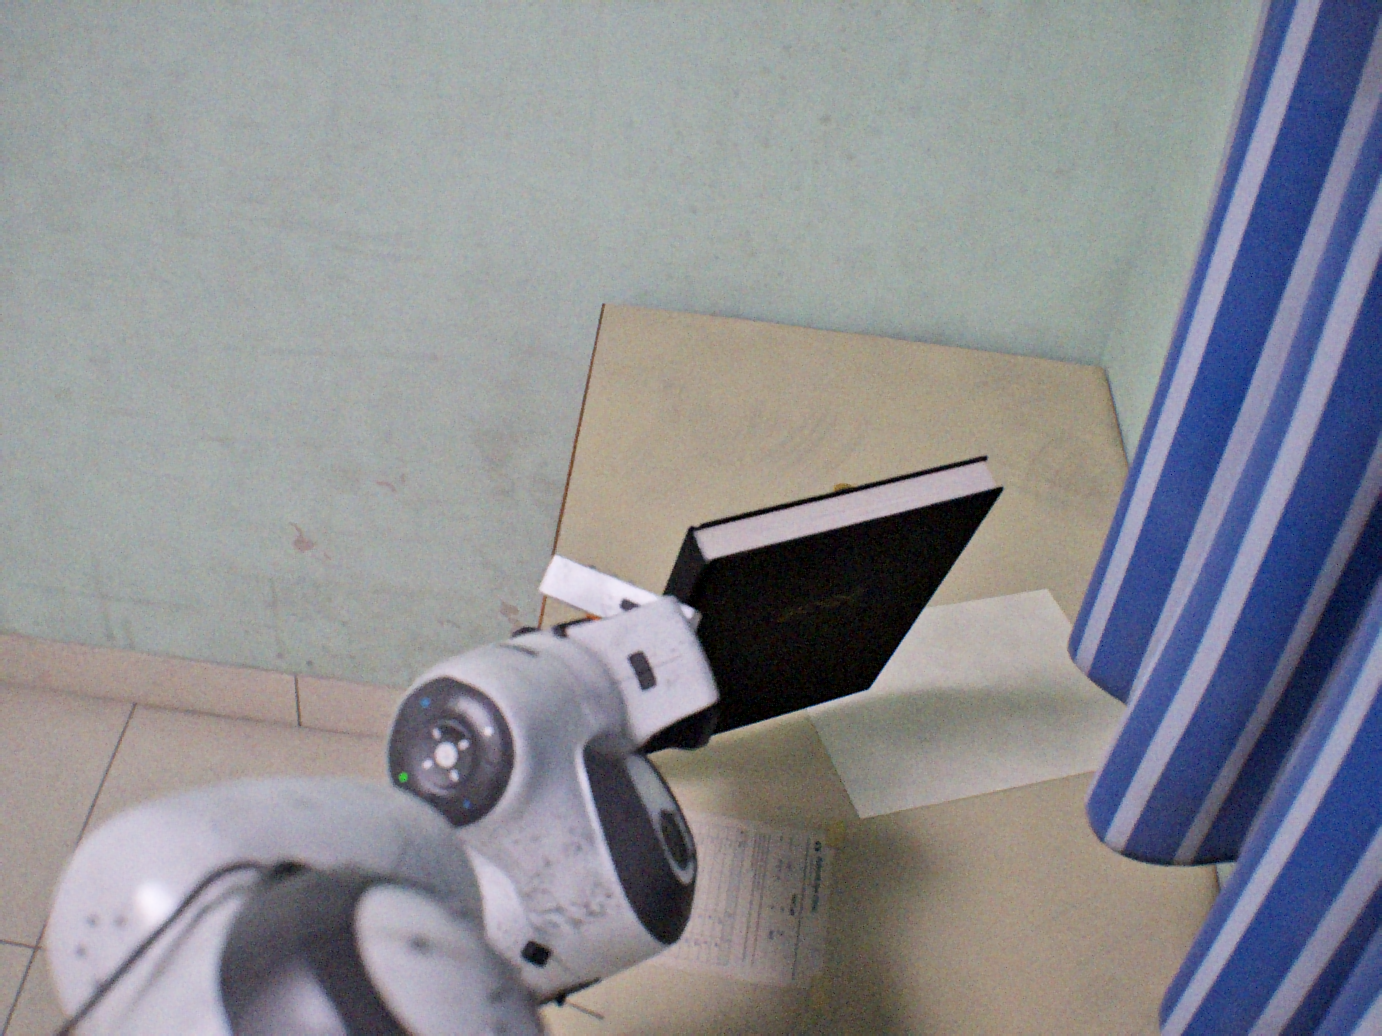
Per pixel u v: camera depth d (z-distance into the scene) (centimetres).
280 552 209.3
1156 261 164.7
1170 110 163.0
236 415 195.7
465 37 163.3
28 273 184.2
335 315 185.8
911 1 157.9
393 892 42.7
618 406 165.3
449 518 203.8
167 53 165.7
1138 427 165.5
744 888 120.1
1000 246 174.8
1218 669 85.7
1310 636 83.6
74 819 210.8
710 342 176.1
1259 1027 80.7
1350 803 70.5
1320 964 76.3
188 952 43.8
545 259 179.6
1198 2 155.2
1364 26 76.7
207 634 219.7
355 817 55.3
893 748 132.7
